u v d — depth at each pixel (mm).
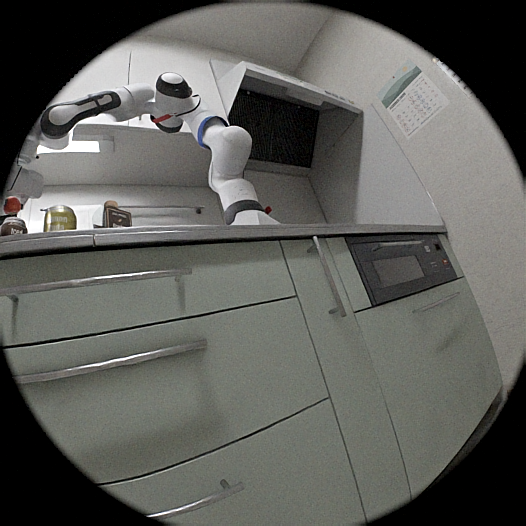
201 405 367
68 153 850
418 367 615
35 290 290
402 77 1054
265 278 511
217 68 1225
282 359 457
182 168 1146
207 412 366
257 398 408
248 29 1355
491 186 827
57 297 333
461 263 975
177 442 331
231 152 685
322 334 519
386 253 734
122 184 1113
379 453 465
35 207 891
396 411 526
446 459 539
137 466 295
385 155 1223
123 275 351
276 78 983
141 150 971
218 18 1230
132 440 307
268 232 541
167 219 1149
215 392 383
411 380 585
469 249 939
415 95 1022
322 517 364
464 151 894
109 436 296
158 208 1150
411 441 512
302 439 412
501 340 844
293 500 361
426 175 1059
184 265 444
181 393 361
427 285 775
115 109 649
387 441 484
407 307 689
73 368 279
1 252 297
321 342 510
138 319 376
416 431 530
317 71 1543
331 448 427
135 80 954
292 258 566
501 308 843
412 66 990
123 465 288
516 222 762
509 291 812
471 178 891
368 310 610
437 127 972
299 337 492
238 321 448
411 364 607
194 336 404
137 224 1074
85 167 947
